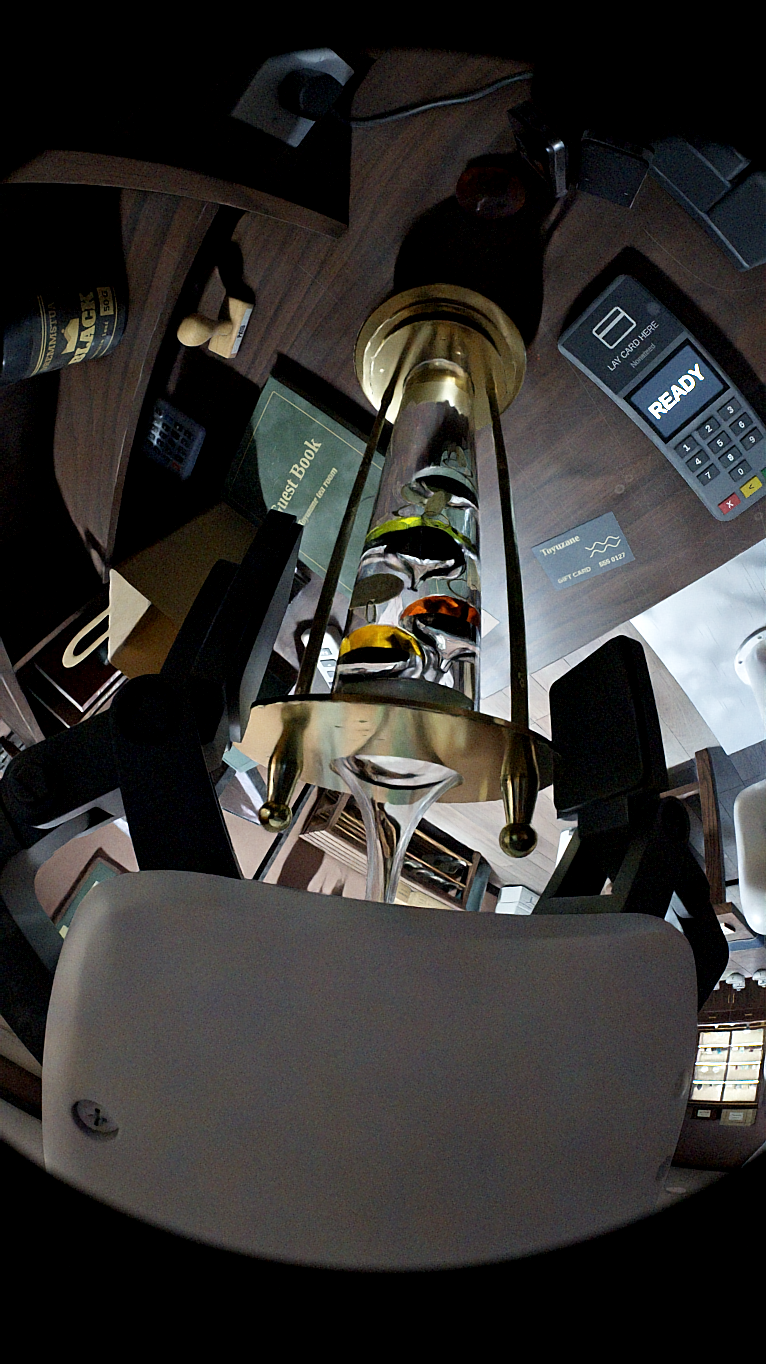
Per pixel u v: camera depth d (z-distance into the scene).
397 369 0.219
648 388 0.221
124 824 1.209
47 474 0.313
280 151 0.160
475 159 0.157
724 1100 1.978
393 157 0.168
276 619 0.082
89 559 0.379
